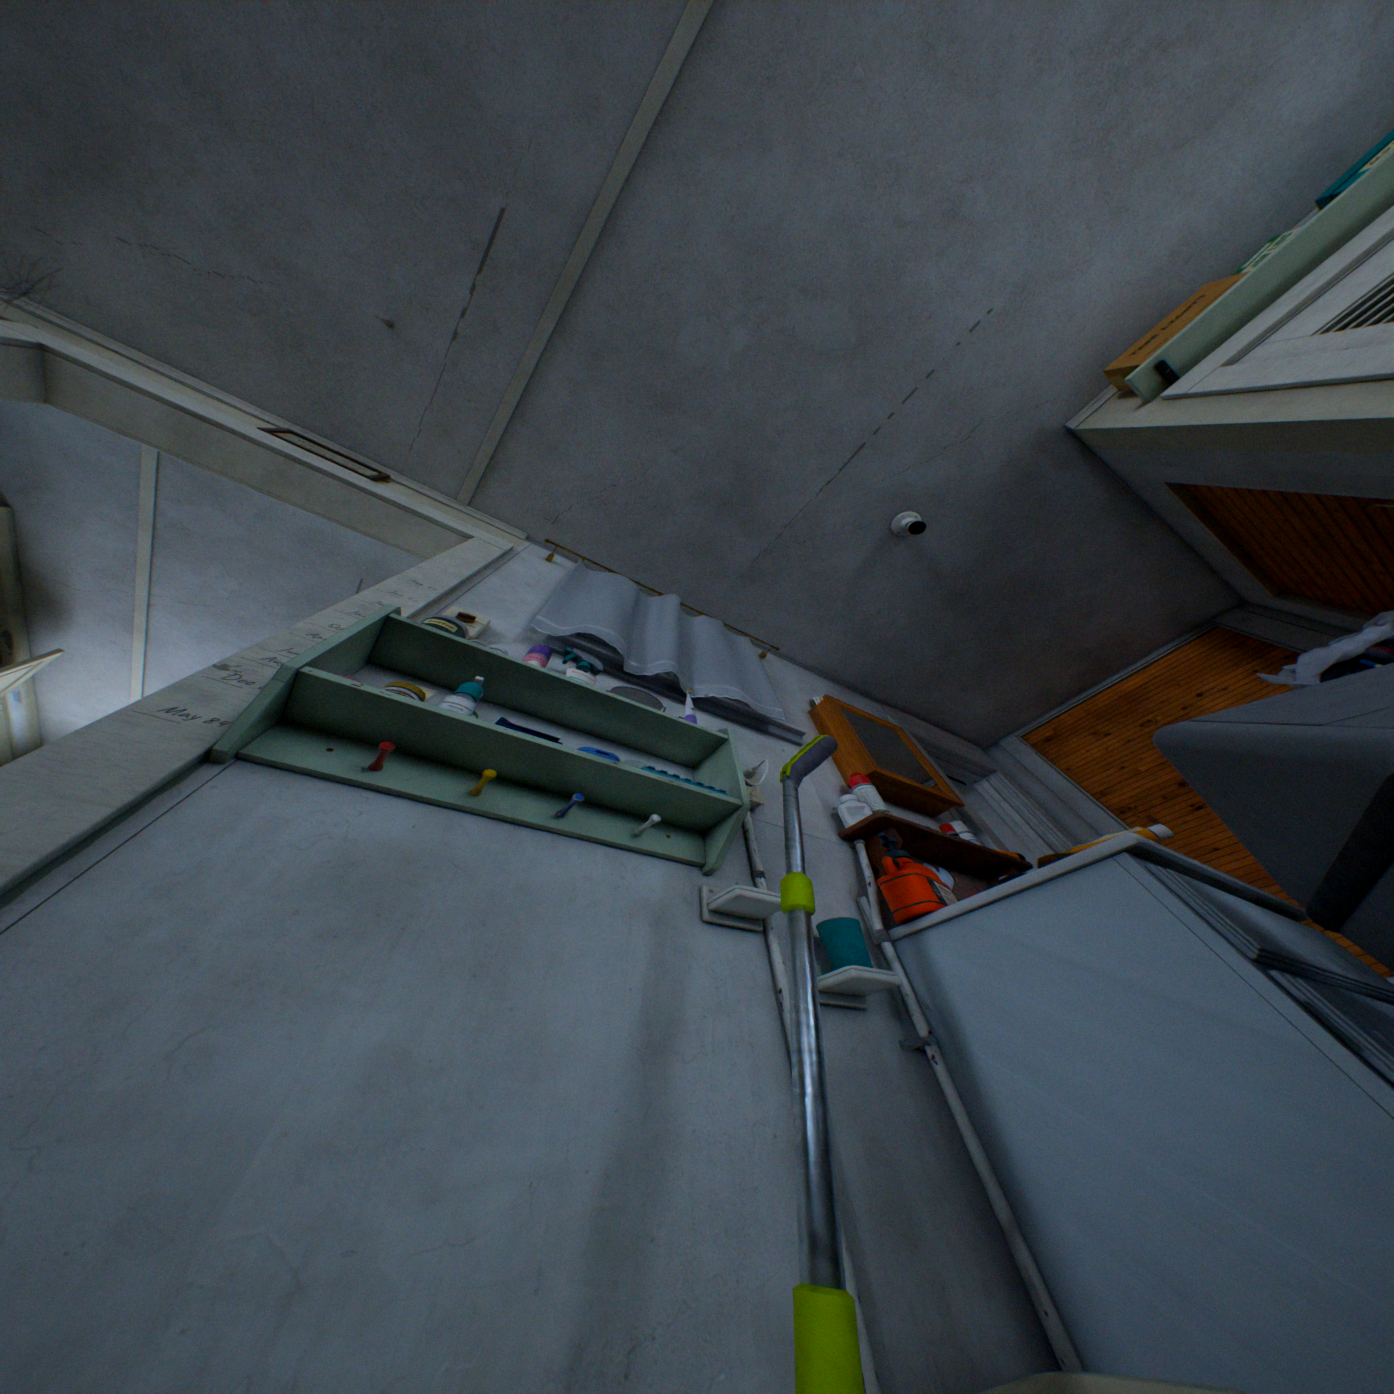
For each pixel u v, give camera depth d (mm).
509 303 1326
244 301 1293
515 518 1733
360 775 610
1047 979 651
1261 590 1957
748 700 1346
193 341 1345
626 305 1342
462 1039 450
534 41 1032
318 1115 366
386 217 1200
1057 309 1401
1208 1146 475
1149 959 582
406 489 1589
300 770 583
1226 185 1242
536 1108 435
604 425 1544
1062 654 2328
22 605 1856
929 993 760
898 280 1337
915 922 830
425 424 1515
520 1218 375
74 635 1964
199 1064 358
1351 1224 399
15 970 351
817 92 1101
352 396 1454
